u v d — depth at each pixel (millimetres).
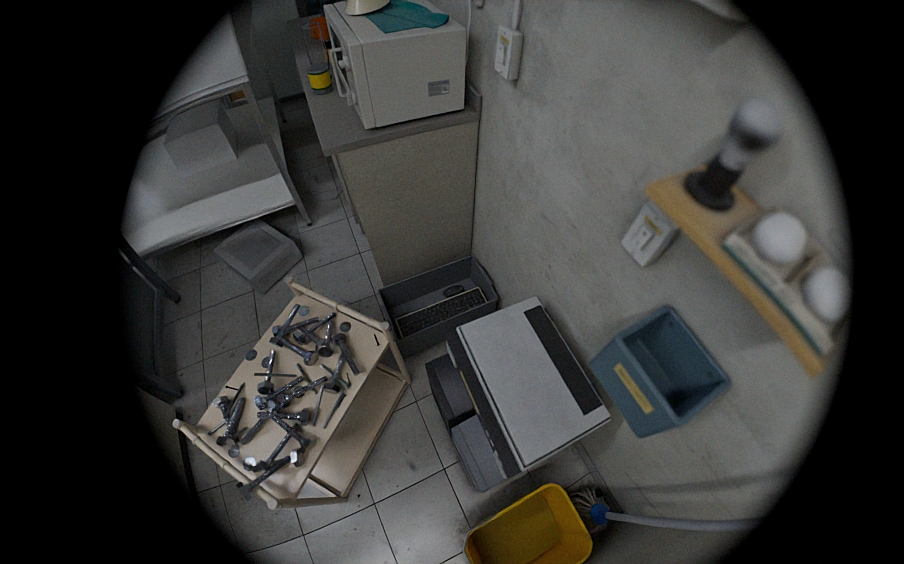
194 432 787
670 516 860
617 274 755
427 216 1344
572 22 593
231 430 790
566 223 867
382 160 1040
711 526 523
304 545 1042
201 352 1407
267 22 2099
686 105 464
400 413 1357
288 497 747
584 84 634
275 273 1625
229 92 1157
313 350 976
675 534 789
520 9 702
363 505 1149
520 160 963
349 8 871
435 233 1453
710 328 566
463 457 1001
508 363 907
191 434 731
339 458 1215
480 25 880
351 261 1774
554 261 990
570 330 1050
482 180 1264
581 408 849
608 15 516
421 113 991
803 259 360
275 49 2288
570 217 842
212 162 1790
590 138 678
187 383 1316
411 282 1537
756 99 307
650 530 915
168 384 1198
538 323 982
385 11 900
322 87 1063
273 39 2222
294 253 1687
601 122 634
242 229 1661
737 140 336
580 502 1121
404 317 1485
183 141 1596
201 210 1612
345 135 948
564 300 1018
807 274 346
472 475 937
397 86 888
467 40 924
